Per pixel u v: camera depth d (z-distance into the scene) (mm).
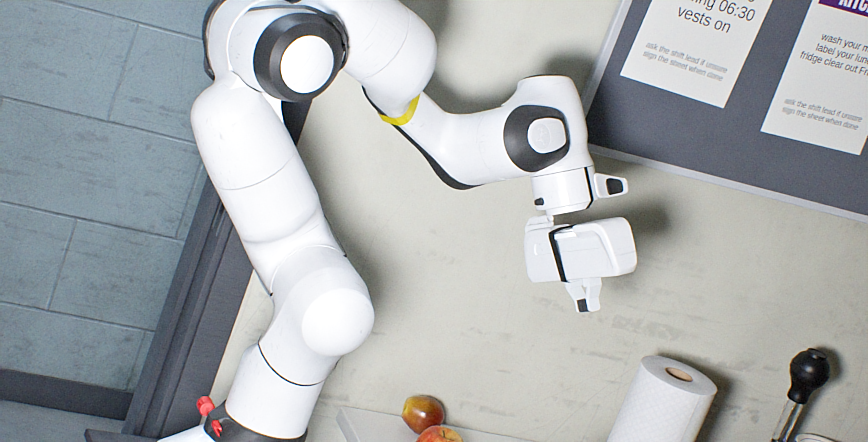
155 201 4214
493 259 3010
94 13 4007
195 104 2333
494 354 3079
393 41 2371
